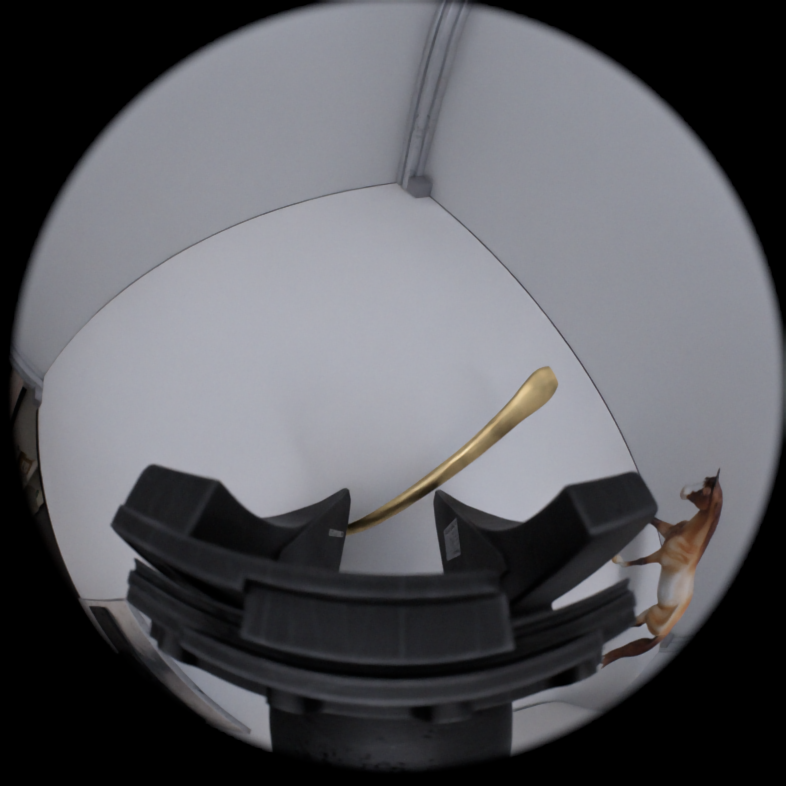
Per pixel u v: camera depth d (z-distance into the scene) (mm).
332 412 228
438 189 357
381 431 228
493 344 278
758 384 61
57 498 103
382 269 297
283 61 111
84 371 188
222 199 257
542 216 243
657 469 215
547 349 289
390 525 199
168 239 247
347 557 185
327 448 216
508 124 194
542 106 143
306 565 69
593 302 241
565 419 257
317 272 284
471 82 177
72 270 132
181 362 222
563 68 76
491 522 78
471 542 77
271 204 314
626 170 123
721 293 91
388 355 256
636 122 70
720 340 108
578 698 94
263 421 216
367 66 163
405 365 254
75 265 133
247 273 273
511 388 261
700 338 132
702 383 141
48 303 108
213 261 276
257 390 225
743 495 70
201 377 221
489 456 232
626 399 243
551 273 274
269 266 281
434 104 237
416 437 230
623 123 84
